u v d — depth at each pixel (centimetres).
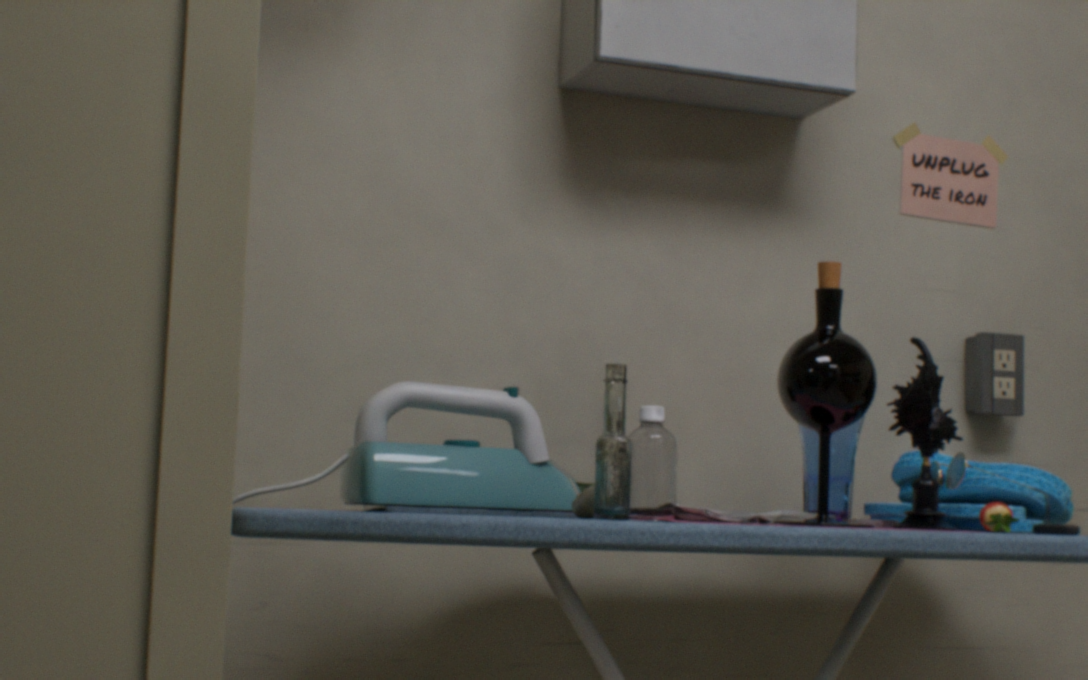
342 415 183.9
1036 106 221.5
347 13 188.3
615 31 183.6
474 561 187.8
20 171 119.9
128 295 121.8
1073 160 222.9
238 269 124.1
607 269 197.0
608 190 197.9
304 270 183.8
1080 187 222.9
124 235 122.1
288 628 179.6
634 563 194.8
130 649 119.6
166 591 120.1
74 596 118.5
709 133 203.5
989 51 219.6
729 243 203.1
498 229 192.5
